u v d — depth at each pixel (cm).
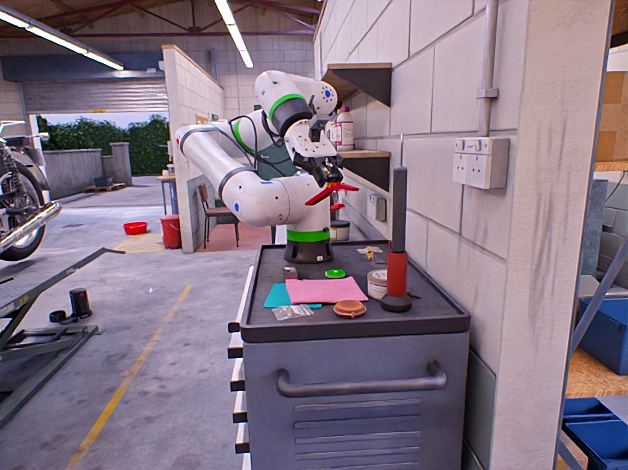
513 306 76.5
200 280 432.9
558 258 74.8
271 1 751.7
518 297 76.1
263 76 108.3
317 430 88.1
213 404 227.1
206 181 652.0
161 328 322.6
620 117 83.6
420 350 85.2
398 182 84.7
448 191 101.9
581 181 71.9
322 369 84.9
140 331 318.4
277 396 85.7
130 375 257.9
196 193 575.6
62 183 1187.7
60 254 299.6
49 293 406.7
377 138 177.9
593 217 130.3
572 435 110.9
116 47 852.9
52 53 849.0
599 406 134.2
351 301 91.4
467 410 95.5
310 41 870.5
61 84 858.3
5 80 855.4
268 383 85.0
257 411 86.3
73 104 868.1
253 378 84.5
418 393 87.4
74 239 640.6
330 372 85.2
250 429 87.1
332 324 82.4
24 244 276.9
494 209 79.5
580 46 66.8
